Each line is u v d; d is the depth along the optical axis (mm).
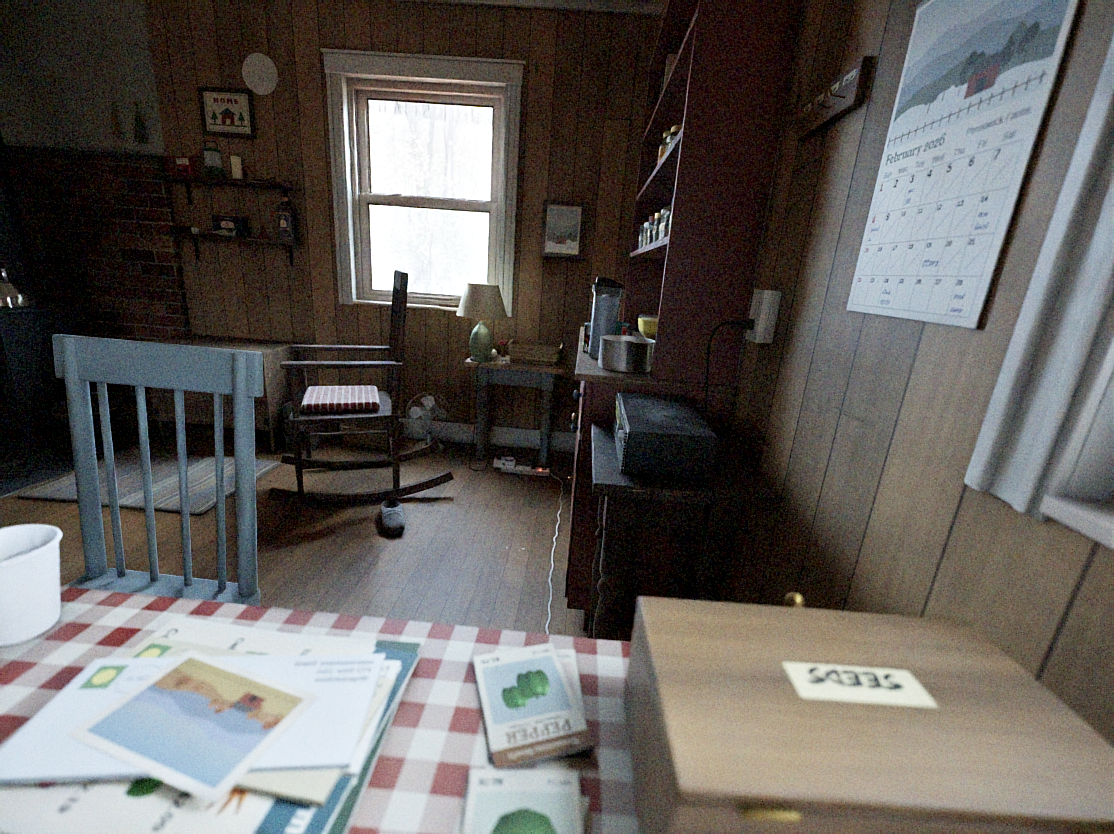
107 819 315
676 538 1355
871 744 290
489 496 2469
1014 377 473
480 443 2885
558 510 2378
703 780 262
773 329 1107
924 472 604
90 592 525
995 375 513
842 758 280
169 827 313
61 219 2878
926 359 617
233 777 331
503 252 2829
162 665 417
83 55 2675
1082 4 452
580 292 2880
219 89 2665
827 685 330
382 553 1927
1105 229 410
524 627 1587
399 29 2553
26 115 2778
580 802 351
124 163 2770
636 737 371
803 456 922
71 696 382
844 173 858
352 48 2589
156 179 2785
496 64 2558
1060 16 468
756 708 308
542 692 436
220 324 3056
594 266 2834
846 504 766
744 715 303
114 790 332
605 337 1493
